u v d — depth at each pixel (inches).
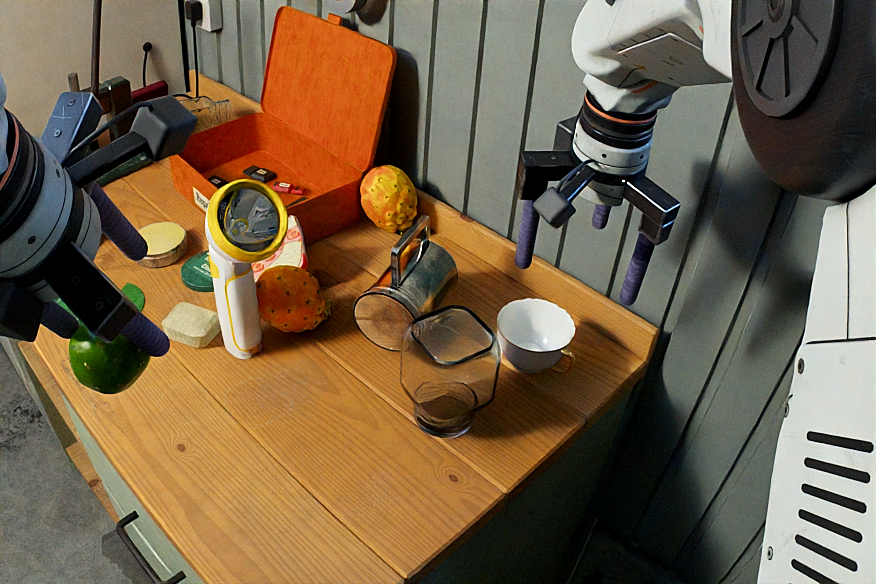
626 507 42.93
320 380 32.88
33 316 12.10
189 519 26.54
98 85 41.00
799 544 6.47
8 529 59.30
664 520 40.92
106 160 12.44
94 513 62.47
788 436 7.19
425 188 43.16
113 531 61.27
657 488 40.49
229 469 28.62
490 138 37.21
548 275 37.42
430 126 40.38
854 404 5.77
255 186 28.36
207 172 46.10
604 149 22.56
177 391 31.61
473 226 39.85
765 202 27.62
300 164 45.69
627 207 33.04
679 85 18.45
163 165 46.96
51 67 46.96
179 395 31.44
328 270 39.07
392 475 29.13
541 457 30.33
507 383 33.55
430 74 38.16
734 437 34.34
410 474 29.24
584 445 35.79
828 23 5.28
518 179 24.70
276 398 31.83
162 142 12.67
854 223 6.00
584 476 39.52
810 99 5.91
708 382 34.46
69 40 46.94
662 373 36.10
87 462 62.43
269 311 32.73
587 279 36.98
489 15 33.58
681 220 31.17
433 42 36.91
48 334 33.63
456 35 35.36
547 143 34.68
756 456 33.77
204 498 27.39
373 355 34.37
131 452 28.69
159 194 44.10
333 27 40.09
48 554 58.11
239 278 30.33
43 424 69.90
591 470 40.06
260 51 48.45
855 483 5.57
